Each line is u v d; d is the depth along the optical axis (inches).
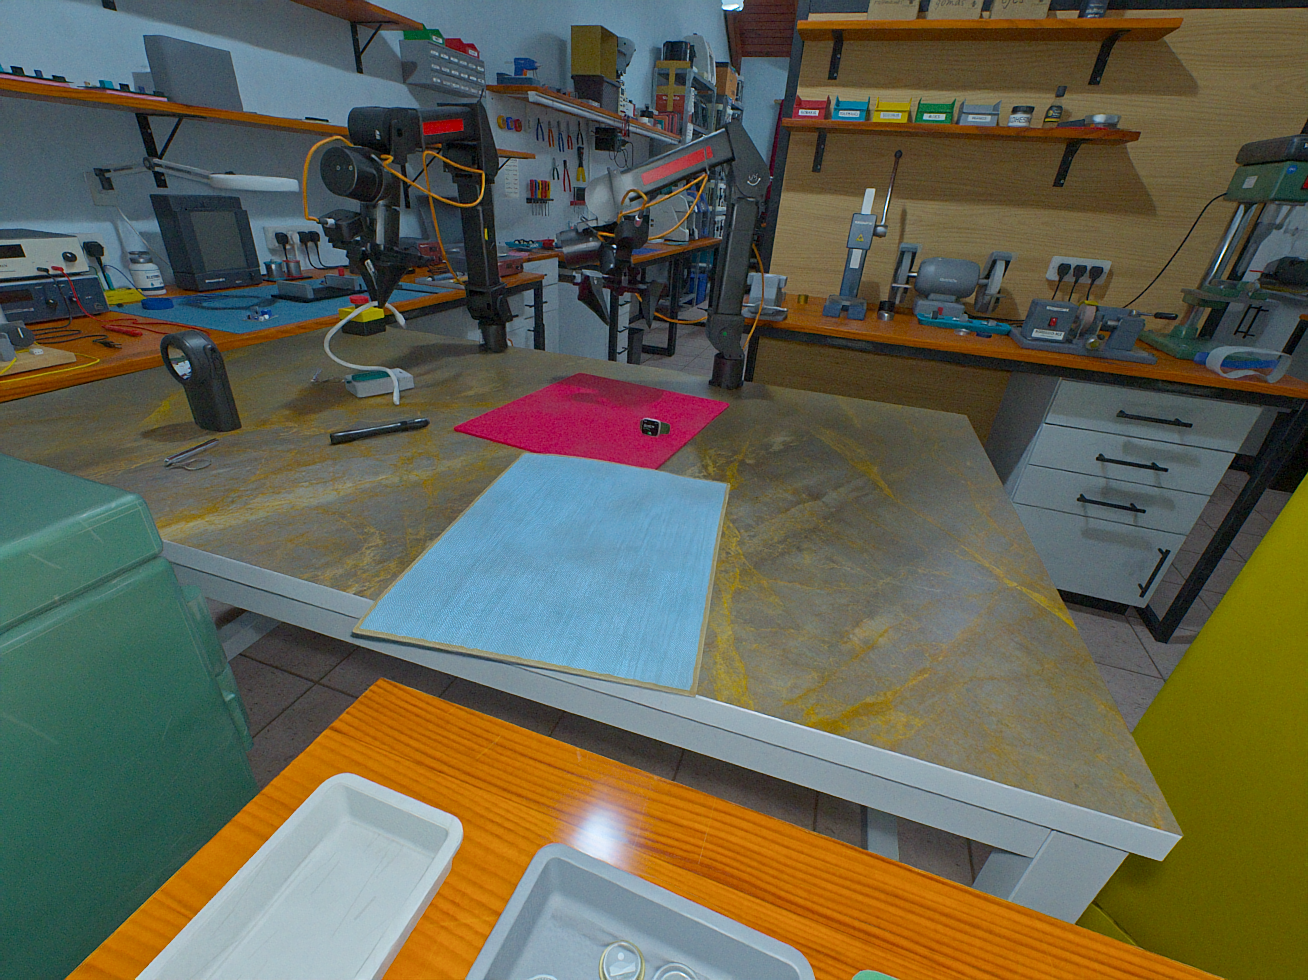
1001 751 16.37
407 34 92.77
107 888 14.46
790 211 83.83
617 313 126.01
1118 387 61.50
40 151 56.10
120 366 42.46
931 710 17.54
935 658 19.58
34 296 49.18
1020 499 69.53
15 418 31.79
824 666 18.90
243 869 10.76
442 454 31.26
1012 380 80.23
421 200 101.83
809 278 86.78
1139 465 62.38
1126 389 61.28
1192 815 33.57
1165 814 14.95
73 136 58.14
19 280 48.75
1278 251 152.33
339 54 83.50
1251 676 30.40
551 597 21.03
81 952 14.19
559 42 135.26
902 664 19.22
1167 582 81.46
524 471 29.94
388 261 35.90
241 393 37.41
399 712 15.53
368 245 35.25
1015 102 70.77
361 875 11.75
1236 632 30.71
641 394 42.02
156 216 62.98
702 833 13.13
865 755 16.47
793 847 12.99
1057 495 67.98
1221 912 32.93
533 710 54.69
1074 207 73.14
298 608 22.61
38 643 12.04
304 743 50.00
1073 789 15.43
